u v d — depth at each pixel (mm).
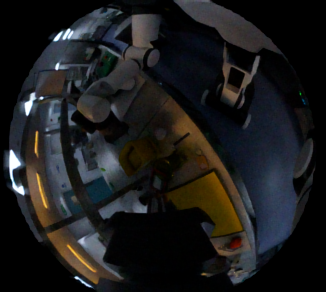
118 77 219
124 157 560
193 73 1006
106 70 600
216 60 757
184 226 65
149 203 126
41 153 327
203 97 888
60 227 122
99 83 208
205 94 863
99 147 1022
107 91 256
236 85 359
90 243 1090
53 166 1627
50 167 1520
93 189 2396
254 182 854
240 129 885
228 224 324
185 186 430
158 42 186
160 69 1244
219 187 334
